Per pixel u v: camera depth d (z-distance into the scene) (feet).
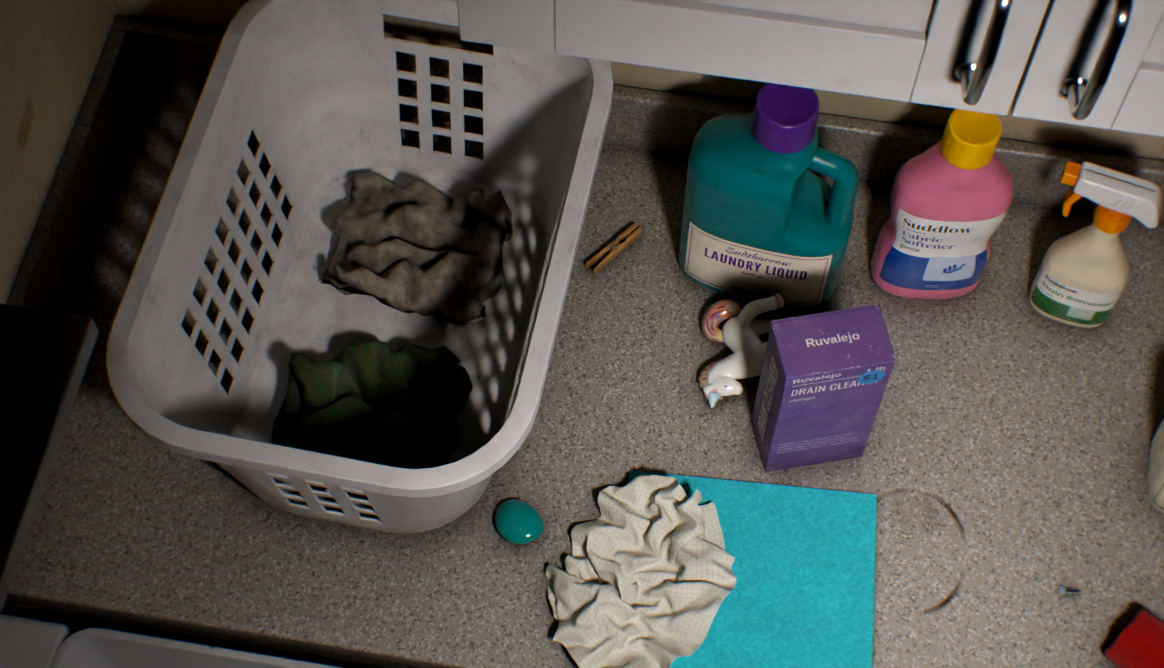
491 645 5.309
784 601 5.376
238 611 5.354
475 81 6.004
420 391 5.555
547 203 5.929
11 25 5.276
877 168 6.061
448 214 5.904
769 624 5.340
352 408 5.526
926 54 3.961
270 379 5.729
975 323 5.873
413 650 5.299
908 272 5.760
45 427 3.294
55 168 5.781
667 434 5.661
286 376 5.735
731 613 5.356
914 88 4.075
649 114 6.005
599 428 5.669
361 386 5.651
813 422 5.325
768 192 5.333
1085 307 5.741
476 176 6.087
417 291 5.776
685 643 5.268
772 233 5.497
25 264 5.606
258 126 5.577
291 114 5.774
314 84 5.777
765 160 5.263
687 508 5.387
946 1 3.797
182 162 5.171
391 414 5.507
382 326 5.830
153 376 5.014
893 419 5.695
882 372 5.096
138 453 5.609
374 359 5.618
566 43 4.142
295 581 5.403
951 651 5.314
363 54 5.730
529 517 5.435
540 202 5.980
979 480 5.592
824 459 5.591
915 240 5.609
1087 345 5.836
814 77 4.100
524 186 6.020
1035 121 5.799
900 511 5.537
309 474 4.705
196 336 5.295
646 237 6.027
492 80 5.710
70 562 5.426
